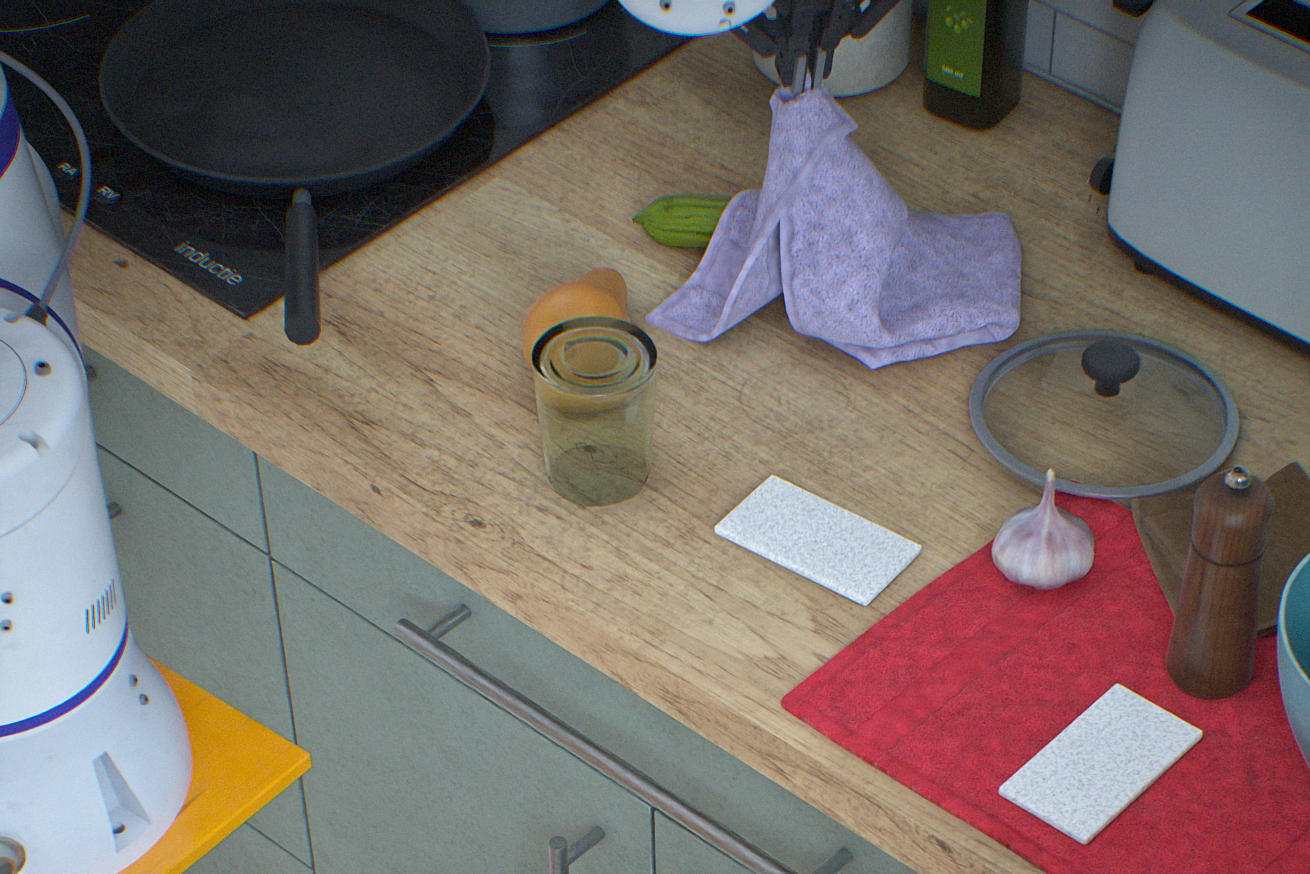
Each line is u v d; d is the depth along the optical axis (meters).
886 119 2.194
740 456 1.956
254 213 2.108
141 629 2.362
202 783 1.835
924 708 1.804
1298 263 1.975
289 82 2.200
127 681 1.761
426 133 2.161
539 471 1.945
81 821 1.755
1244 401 1.994
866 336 1.990
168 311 2.047
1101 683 1.818
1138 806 1.754
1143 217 2.049
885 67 2.203
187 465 2.169
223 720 1.869
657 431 1.971
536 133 2.173
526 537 1.905
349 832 2.320
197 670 2.337
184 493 2.194
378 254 2.088
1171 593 1.864
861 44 2.177
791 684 1.822
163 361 2.025
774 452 1.958
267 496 2.118
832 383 2.003
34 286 1.737
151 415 2.163
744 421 1.978
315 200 2.118
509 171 2.151
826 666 1.826
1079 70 2.205
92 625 1.701
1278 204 1.959
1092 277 2.078
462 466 1.947
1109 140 2.180
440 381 2.002
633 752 1.988
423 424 1.974
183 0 2.236
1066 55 2.205
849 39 2.172
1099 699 1.801
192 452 2.153
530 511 1.920
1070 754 1.771
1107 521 1.912
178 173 2.125
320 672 2.209
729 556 1.895
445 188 2.129
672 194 2.135
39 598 1.654
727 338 2.032
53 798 1.742
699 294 2.055
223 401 2.002
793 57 1.897
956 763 1.775
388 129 2.164
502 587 1.903
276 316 2.044
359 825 2.303
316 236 2.036
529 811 2.121
